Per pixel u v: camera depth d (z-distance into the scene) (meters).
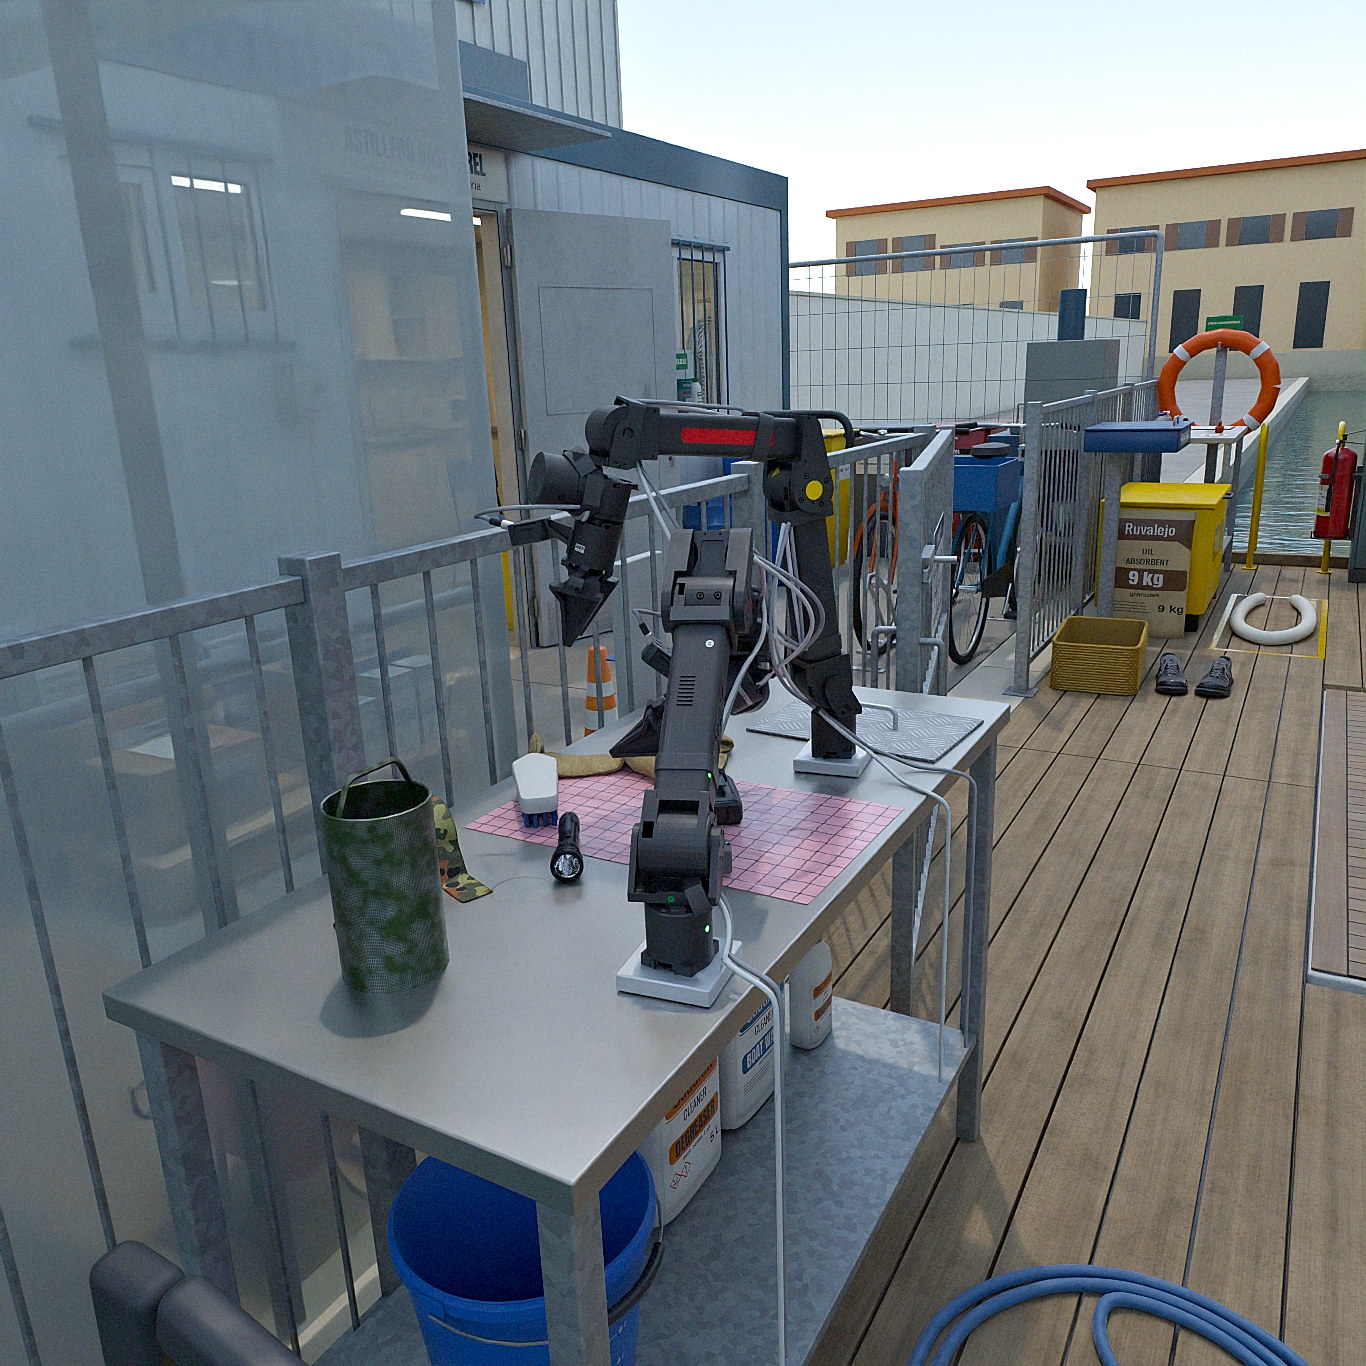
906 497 1.900
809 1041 1.839
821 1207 1.504
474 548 1.459
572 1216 0.788
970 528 7.210
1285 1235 1.707
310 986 1.013
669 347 5.698
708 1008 0.953
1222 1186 1.810
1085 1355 1.517
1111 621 4.771
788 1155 1.605
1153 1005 2.314
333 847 0.968
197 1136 1.072
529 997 0.981
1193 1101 2.016
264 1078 0.917
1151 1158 1.879
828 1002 1.868
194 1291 0.617
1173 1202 1.781
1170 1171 1.848
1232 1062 2.121
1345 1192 1.787
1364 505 6.088
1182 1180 1.827
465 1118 0.825
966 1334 1.544
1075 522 5.065
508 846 1.295
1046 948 2.551
